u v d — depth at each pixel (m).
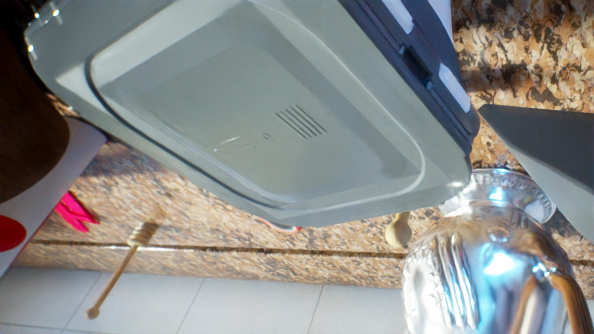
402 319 0.546
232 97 0.123
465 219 0.292
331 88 0.116
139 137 0.147
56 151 0.280
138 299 0.641
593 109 0.262
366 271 0.532
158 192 0.429
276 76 0.114
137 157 0.378
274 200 0.173
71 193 0.457
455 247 0.271
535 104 0.264
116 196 0.449
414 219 0.406
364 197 0.162
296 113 0.125
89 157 0.347
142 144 0.150
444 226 0.294
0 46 0.232
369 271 0.531
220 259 0.565
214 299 0.617
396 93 0.114
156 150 0.152
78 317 0.641
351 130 0.128
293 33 0.102
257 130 0.134
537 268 0.268
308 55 0.107
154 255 0.586
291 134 0.134
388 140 0.131
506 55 0.237
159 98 0.128
